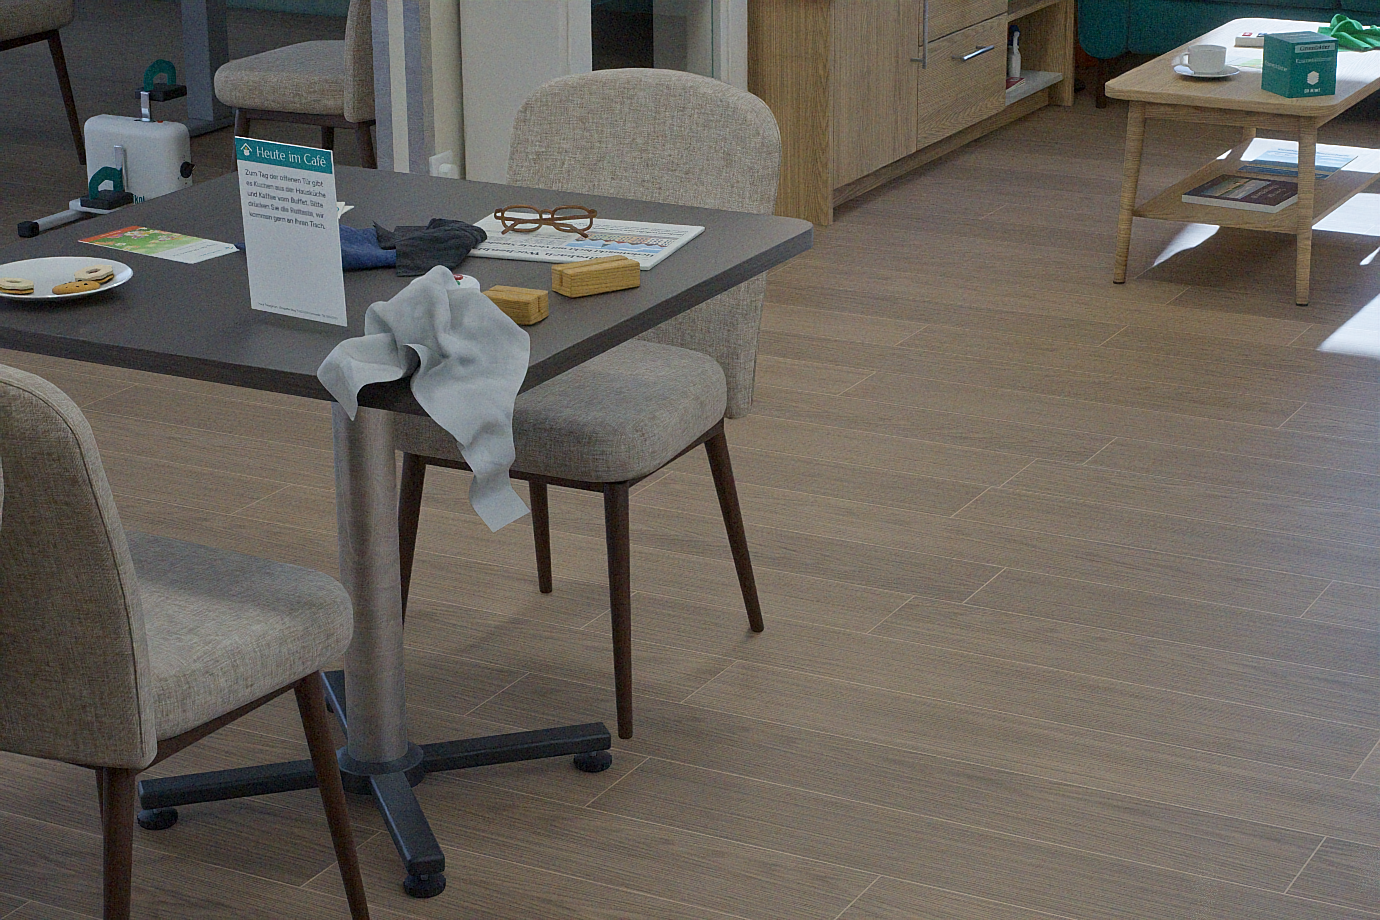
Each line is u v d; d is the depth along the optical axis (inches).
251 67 254.55
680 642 173.73
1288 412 216.63
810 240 149.89
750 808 151.51
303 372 125.44
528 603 180.12
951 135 304.75
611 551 158.26
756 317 166.41
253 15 390.59
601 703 164.96
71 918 140.27
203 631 126.42
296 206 130.32
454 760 153.26
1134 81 248.65
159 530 193.56
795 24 269.52
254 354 128.18
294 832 149.19
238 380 127.14
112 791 122.87
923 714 163.10
